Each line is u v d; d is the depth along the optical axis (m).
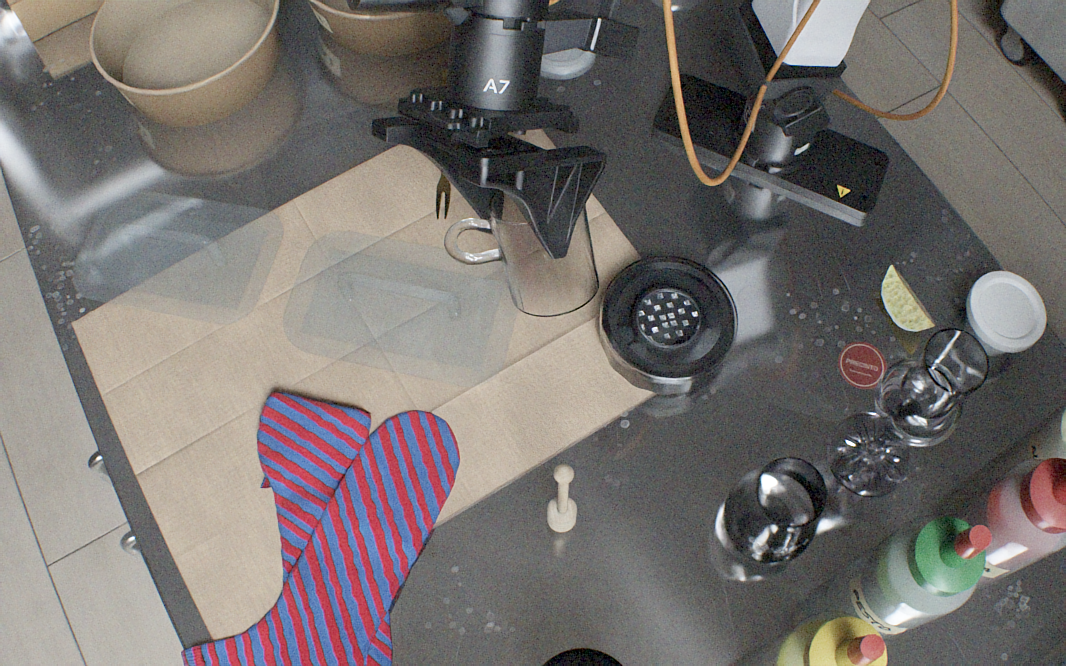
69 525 1.570
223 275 0.762
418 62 0.855
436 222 0.781
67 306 0.756
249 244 0.774
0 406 1.658
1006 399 0.723
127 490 0.693
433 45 0.862
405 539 0.672
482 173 0.542
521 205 0.592
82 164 0.814
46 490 1.594
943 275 0.768
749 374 0.732
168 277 0.762
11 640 1.485
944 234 0.784
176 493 0.689
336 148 0.817
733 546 0.679
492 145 0.571
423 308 0.750
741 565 0.673
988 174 1.865
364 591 0.656
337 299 0.753
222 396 0.720
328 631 0.644
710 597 0.664
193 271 0.764
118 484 0.695
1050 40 1.784
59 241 0.782
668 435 0.713
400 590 0.666
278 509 0.680
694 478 0.699
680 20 0.876
